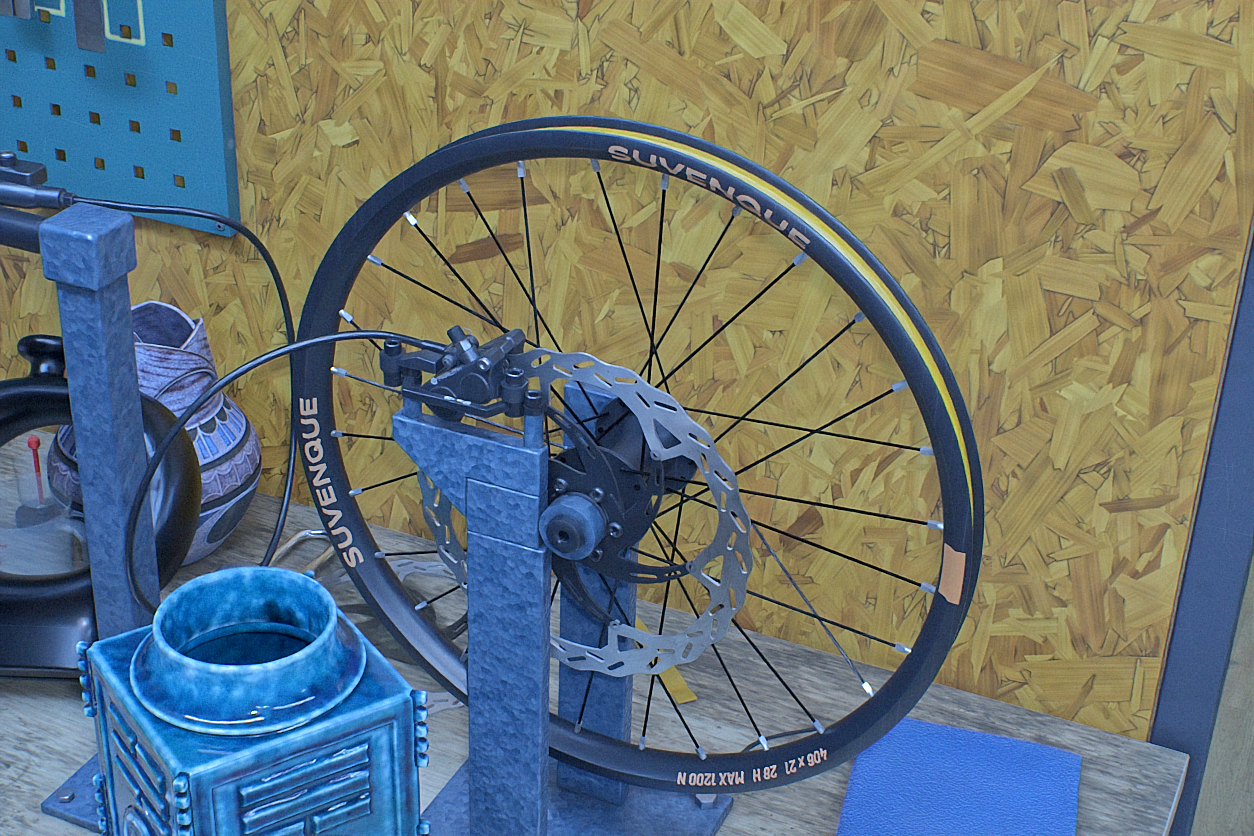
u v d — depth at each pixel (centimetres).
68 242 109.9
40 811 129.4
